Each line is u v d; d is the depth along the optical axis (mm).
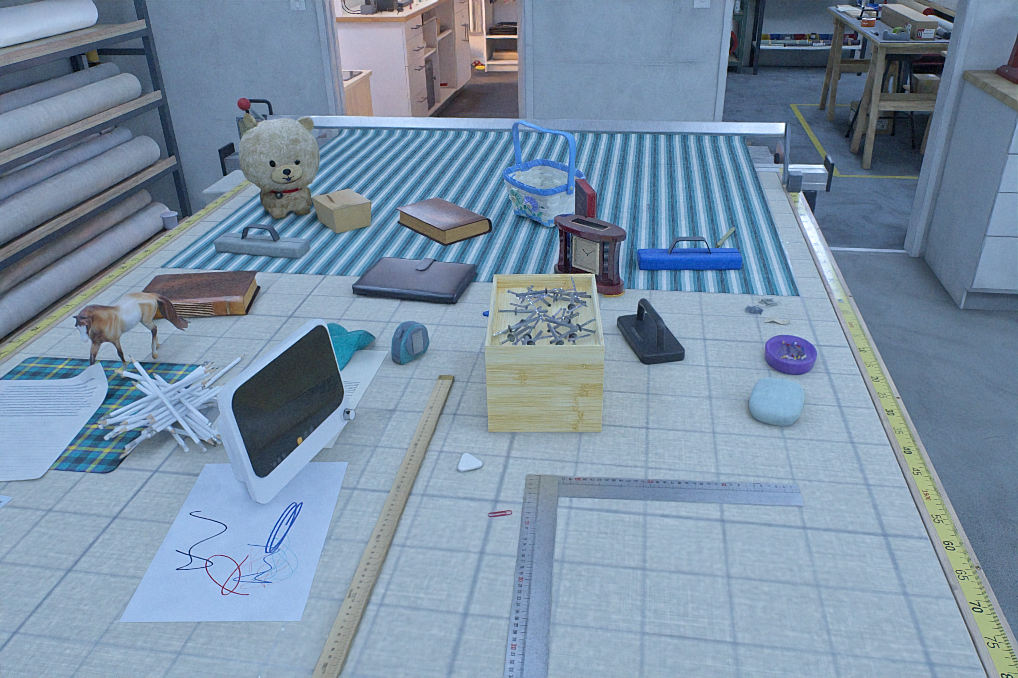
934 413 2839
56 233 3368
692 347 1458
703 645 880
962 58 3585
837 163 5457
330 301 1662
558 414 1221
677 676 846
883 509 1066
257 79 4155
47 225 3314
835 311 1574
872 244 4200
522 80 3992
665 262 1744
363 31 5691
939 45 4890
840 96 7223
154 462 1194
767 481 1122
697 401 1303
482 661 868
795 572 971
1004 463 2584
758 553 1000
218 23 4049
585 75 3887
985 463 2586
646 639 889
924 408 2868
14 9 3350
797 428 1231
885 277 3841
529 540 1028
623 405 1298
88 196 3608
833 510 1066
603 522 1057
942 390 2967
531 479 1135
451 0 6980
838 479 1122
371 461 1184
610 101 3926
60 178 3464
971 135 3517
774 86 7655
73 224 3466
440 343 1493
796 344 1424
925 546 1004
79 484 1152
